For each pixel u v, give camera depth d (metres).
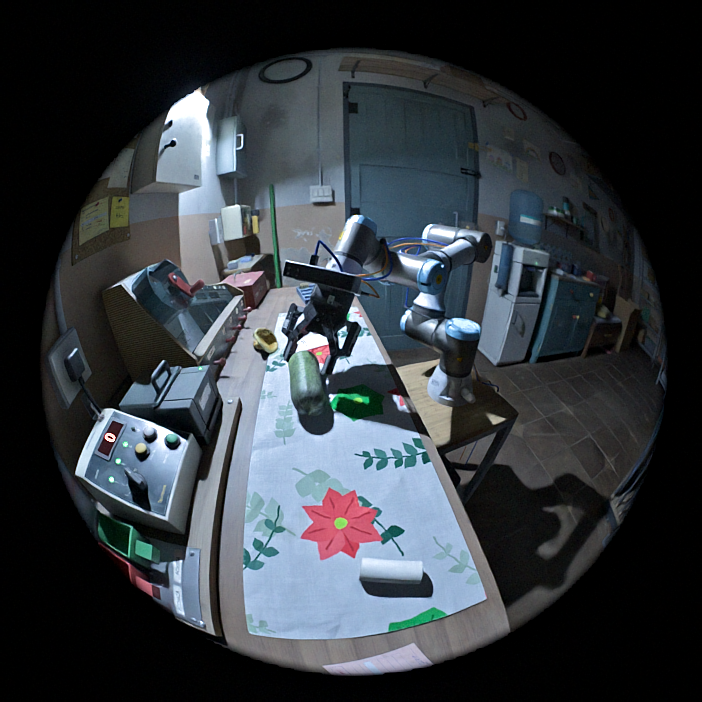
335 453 0.326
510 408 0.613
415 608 0.153
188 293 0.392
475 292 1.911
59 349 0.164
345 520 0.245
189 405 0.273
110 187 0.220
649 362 1.794
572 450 1.083
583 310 1.624
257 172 1.215
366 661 0.096
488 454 0.703
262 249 1.498
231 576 0.176
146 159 0.283
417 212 1.521
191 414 0.275
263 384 0.453
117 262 0.347
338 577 0.188
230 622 0.123
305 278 0.377
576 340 1.800
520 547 0.712
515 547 0.720
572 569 0.470
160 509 0.177
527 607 0.418
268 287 1.643
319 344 0.573
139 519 0.173
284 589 0.173
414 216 1.535
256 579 0.178
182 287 0.379
